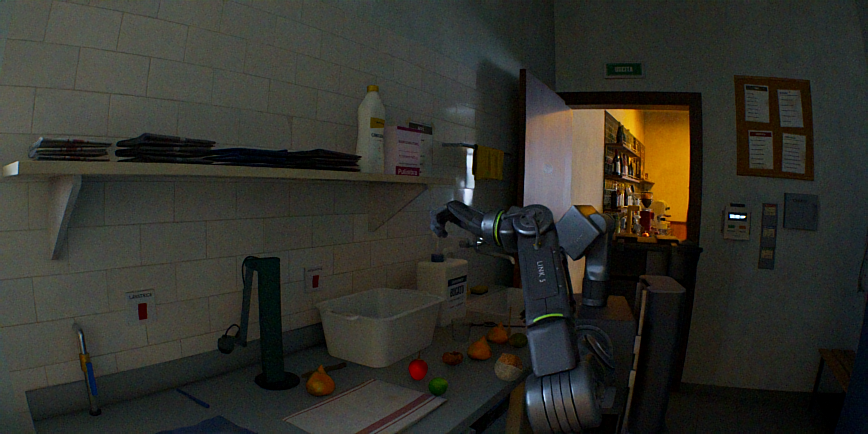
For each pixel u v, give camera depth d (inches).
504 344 64.23
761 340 110.62
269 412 40.02
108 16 33.51
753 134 110.23
